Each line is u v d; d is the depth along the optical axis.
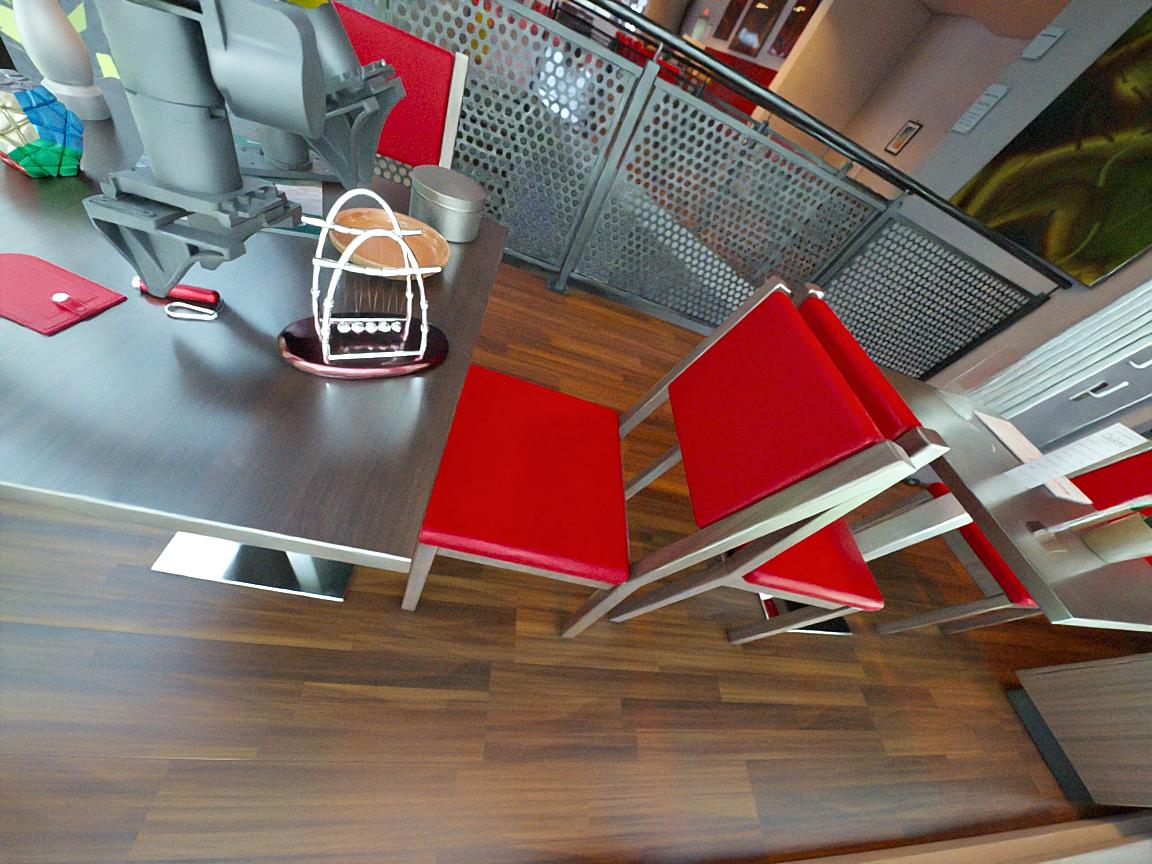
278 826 0.661
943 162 2.879
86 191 0.418
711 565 0.858
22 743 0.614
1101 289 1.988
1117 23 2.092
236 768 0.685
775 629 1.059
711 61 1.423
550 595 1.088
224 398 0.329
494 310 1.843
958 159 2.783
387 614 0.919
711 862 0.844
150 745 0.664
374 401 0.382
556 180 1.765
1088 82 2.139
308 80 0.258
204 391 0.327
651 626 1.139
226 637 0.789
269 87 0.247
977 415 1.095
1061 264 2.120
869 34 4.923
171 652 0.746
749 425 0.572
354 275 0.490
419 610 0.948
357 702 0.801
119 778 0.630
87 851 0.575
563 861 0.763
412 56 0.896
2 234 0.349
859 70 5.210
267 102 0.253
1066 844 1.092
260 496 0.292
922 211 2.958
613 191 1.792
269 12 0.227
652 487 1.492
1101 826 1.176
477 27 1.373
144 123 0.253
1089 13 2.216
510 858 0.739
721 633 1.208
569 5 16.690
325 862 0.655
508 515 0.650
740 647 1.201
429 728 0.817
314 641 0.838
